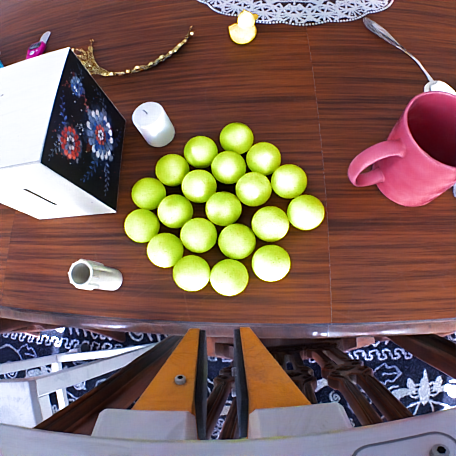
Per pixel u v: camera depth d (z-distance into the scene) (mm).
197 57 390
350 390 331
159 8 430
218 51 389
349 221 311
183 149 354
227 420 296
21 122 228
